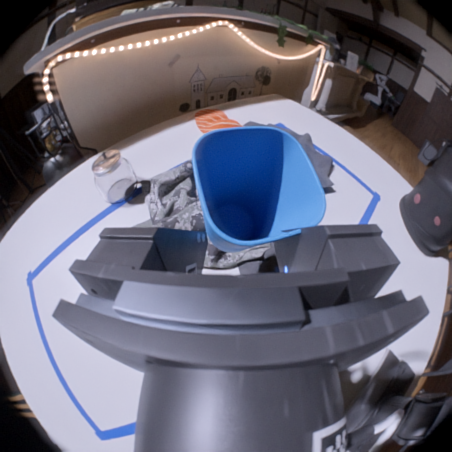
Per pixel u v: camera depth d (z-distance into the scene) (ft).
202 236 0.418
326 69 4.408
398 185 1.329
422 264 0.861
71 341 0.496
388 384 0.421
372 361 0.549
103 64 0.912
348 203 1.088
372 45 8.867
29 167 4.543
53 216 0.852
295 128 1.568
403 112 8.816
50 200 0.921
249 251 0.829
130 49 0.970
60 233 0.796
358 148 1.561
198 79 1.785
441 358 1.481
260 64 2.073
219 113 1.577
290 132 1.426
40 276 0.621
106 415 0.315
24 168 4.429
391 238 0.965
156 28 0.900
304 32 1.576
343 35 10.228
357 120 8.345
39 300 0.544
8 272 0.529
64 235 0.794
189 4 4.002
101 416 0.298
